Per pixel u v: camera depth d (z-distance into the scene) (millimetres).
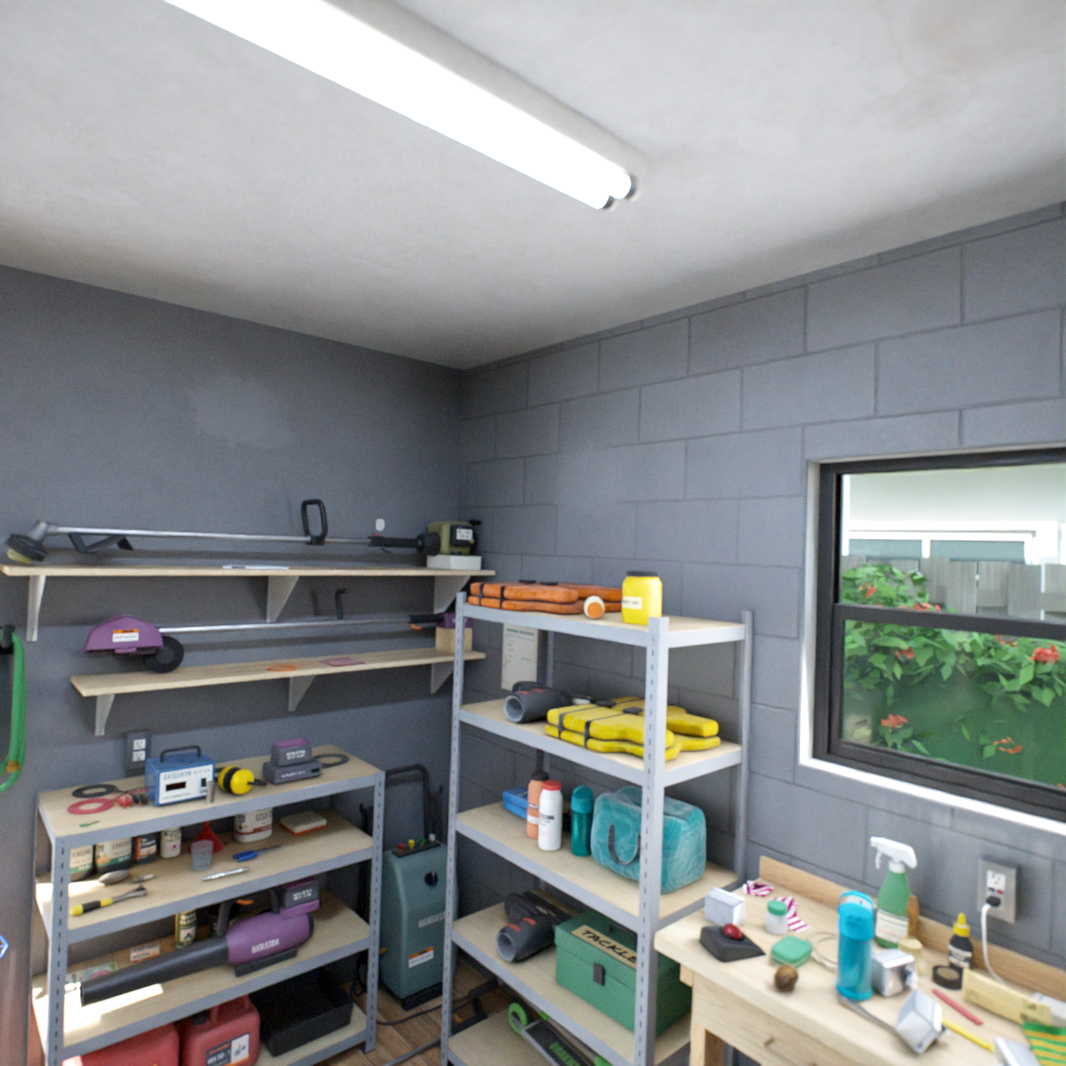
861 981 1456
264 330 2667
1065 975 1464
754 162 1444
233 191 1640
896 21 1044
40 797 2151
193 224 1821
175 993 2130
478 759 3061
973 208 1595
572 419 2707
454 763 2441
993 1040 1342
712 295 2209
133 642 2242
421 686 3130
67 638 2251
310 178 1570
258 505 2654
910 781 1805
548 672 2741
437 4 1045
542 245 1885
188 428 2490
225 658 2576
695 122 1316
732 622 2138
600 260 1970
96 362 2302
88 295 2286
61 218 1805
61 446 2239
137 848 2285
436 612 3175
